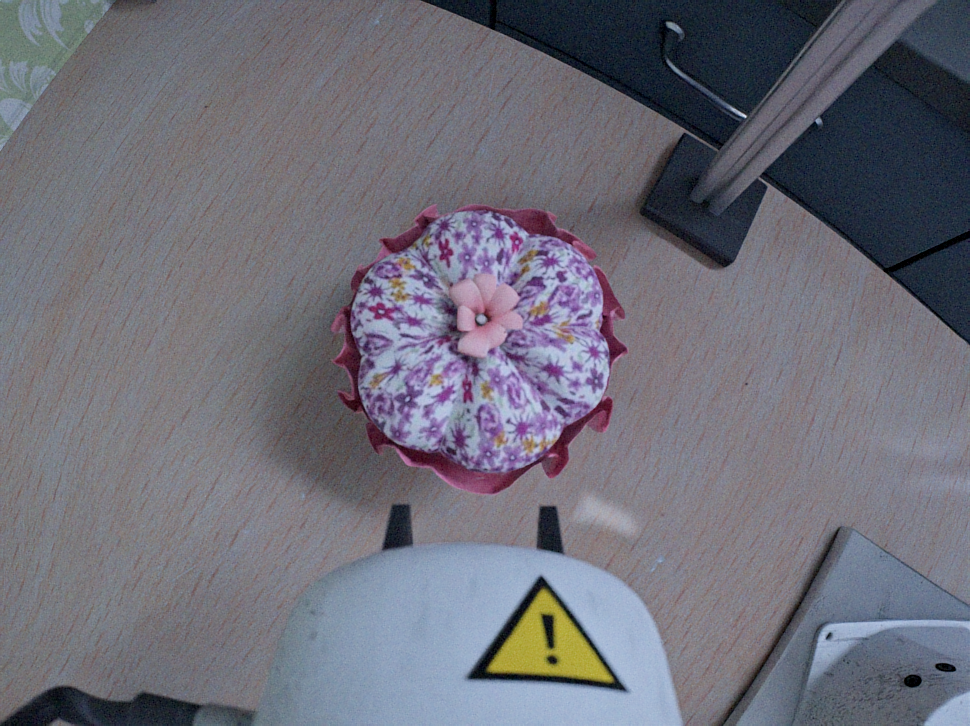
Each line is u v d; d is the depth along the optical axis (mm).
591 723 65
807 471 284
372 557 96
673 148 305
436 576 87
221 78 311
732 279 296
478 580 86
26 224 300
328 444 285
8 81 289
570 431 222
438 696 66
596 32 408
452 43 313
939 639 229
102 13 318
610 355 230
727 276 296
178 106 309
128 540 278
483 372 192
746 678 270
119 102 310
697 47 360
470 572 88
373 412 203
